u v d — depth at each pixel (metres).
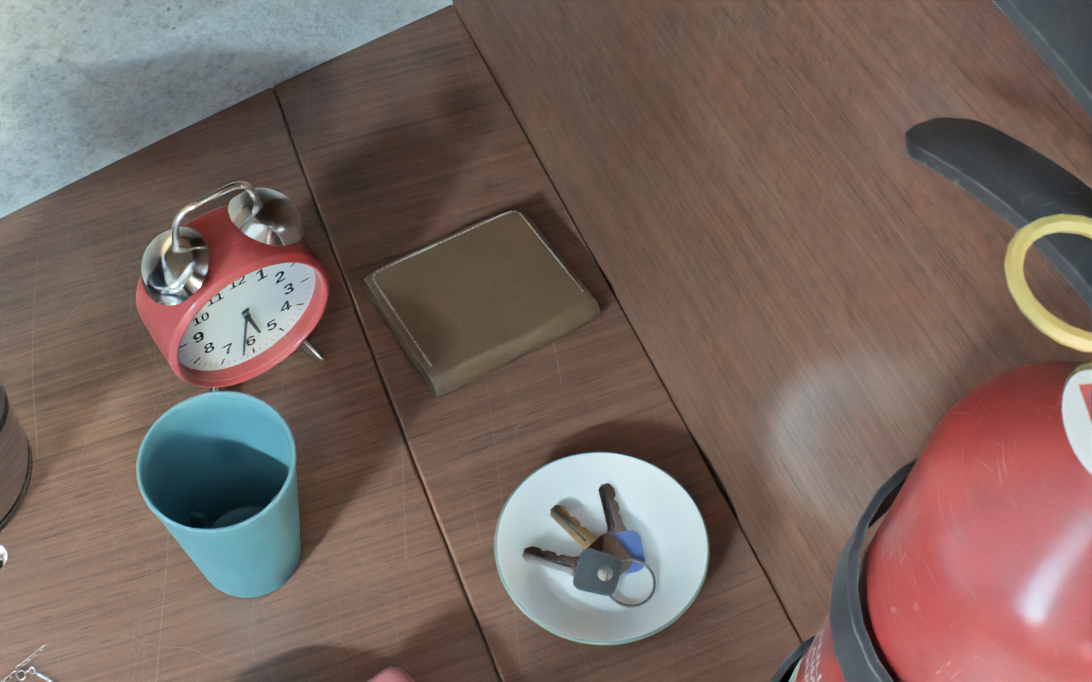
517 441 0.668
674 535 0.613
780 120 0.470
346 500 0.647
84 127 0.788
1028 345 0.351
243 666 0.587
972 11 0.334
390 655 0.590
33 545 0.630
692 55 0.531
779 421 0.549
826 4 0.412
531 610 0.580
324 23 0.855
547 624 0.574
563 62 0.703
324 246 0.761
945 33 0.350
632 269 0.689
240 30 0.820
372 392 0.691
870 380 0.456
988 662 0.252
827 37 0.418
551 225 0.767
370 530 0.635
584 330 0.715
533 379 0.694
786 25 0.443
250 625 0.601
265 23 0.828
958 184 0.265
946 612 0.258
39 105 0.762
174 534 0.551
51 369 0.704
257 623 0.602
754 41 0.472
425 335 0.694
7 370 0.704
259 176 0.800
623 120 0.637
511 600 0.608
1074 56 0.218
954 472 0.261
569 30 0.677
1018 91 0.324
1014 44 0.320
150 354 0.710
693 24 0.521
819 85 0.433
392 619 0.603
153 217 0.779
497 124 0.826
